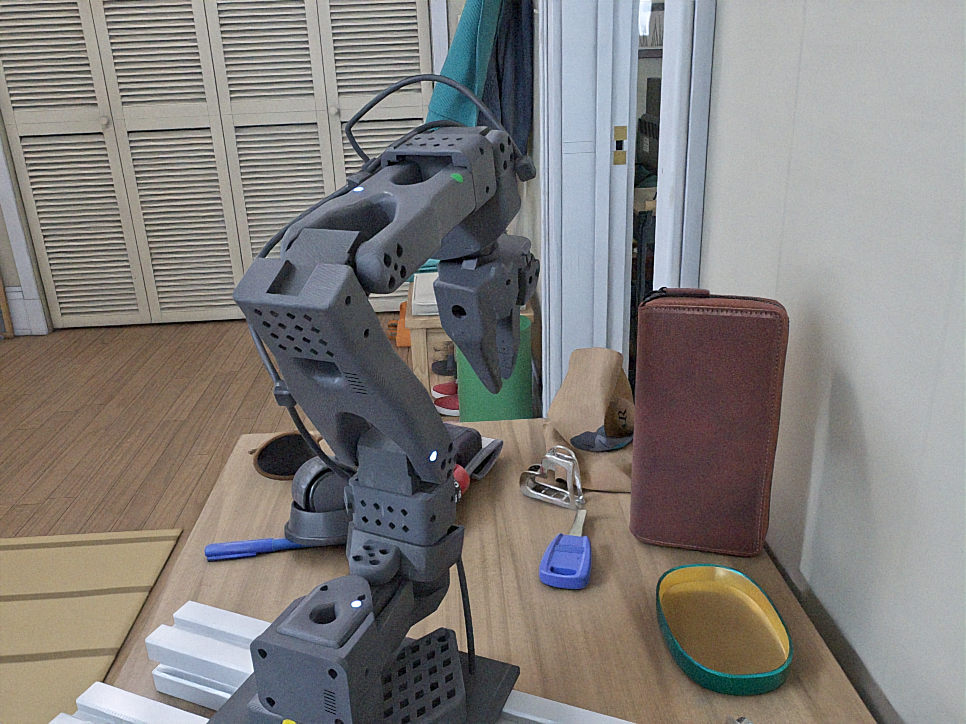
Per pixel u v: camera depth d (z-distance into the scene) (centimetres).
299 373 36.2
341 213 37.9
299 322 32.6
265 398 293.1
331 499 62.4
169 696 49.3
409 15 334.6
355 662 36.2
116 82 338.9
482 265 48.2
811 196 55.9
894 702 48.4
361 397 36.0
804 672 49.1
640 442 58.8
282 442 72.9
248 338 355.7
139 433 269.9
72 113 342.6
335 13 334.5
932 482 43.3
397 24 337.0
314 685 35.9
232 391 300.4
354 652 36.0
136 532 212.0
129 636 175.2
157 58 336.6
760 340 53.5
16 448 263.1
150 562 199.1
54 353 347.5
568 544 60.4
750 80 65.8
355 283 32.5
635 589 57.1
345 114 347.4
